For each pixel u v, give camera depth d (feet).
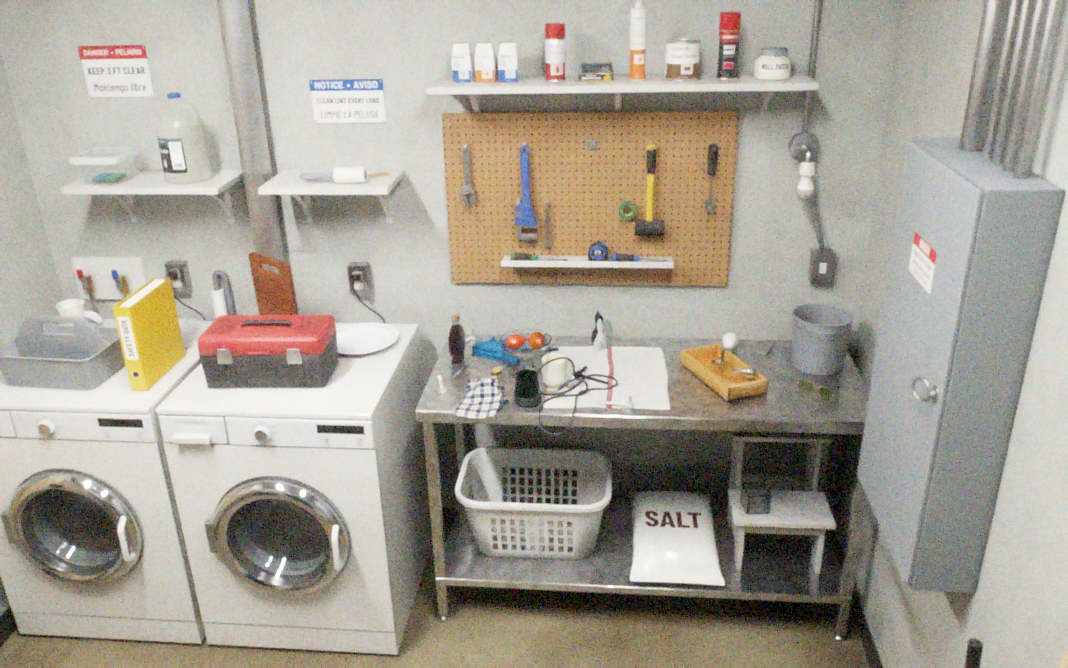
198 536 9.640
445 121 9.974
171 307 9.843
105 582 9.851
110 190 9.876
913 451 6.951
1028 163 5.937
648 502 11.060
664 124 9.745
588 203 10.189
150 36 10.002
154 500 9.502
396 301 11.019
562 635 10.337
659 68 9.588
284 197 10.616
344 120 10.151
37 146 10.671
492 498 11.410
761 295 10.508
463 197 10.220
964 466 6.574
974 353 6.211
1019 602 6.264
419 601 10.933
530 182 10.158
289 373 9.266
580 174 10.063
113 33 10.031
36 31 10.110
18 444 9.383
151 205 10.831
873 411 8.038
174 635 10.273
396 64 9.853
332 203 10.585
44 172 10.798
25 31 10.123
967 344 6.190
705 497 11.206
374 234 10.690
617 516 11.342
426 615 10.703
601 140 9.884
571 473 11.235
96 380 9.443
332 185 9.717
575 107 9.845
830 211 10.025
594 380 9.783
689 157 9.862
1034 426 6.085
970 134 6.719
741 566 10.285
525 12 9.495
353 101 10.053
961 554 6.882
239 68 9.701
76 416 9.146
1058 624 5.714
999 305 6.055
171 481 9.540
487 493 11.368
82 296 11.363
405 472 10.298
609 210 10.197
